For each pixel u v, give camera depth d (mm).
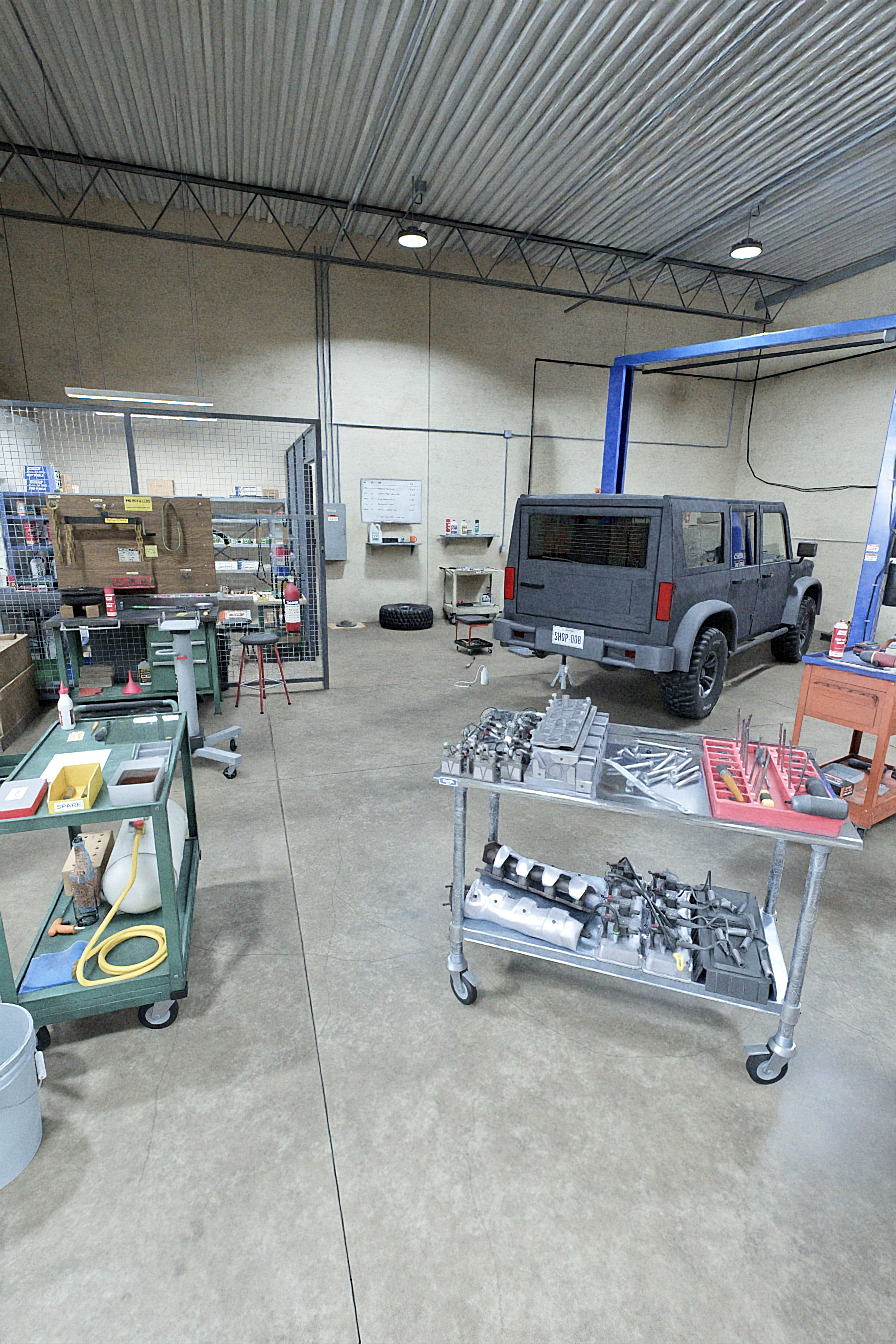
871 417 8660
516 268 8977
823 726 5292
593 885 2309
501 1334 1356
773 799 1860
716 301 10092
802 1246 1531
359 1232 1541
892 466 6539
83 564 5050
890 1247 1533
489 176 6743
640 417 10180
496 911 2198
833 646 3431
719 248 8373
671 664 4797
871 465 8704
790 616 7016
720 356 10362
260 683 5273
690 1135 1798
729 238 8036
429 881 2987
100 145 6229
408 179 6752
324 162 6452
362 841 3330
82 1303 1393
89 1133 1767
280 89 5370
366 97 5479
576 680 6550
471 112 5656
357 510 9122
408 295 8612
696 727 5200
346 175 6732
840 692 3237
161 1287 1425
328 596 9303
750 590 6031
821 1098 1920
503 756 1987
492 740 2322
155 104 5565
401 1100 1885
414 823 3530
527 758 2040
